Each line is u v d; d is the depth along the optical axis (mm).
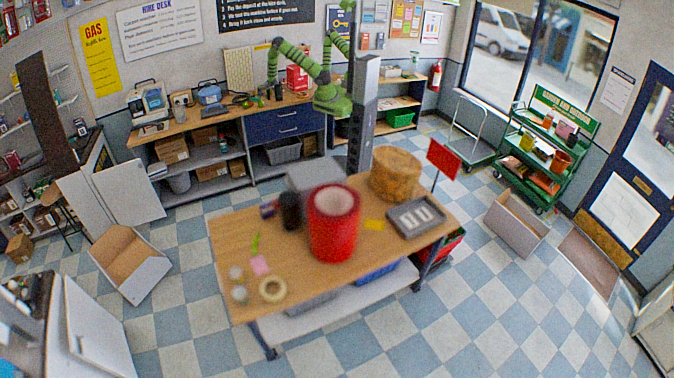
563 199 2586
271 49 1731
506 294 1895
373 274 1751
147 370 1306
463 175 3087
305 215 1426
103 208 1890
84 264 1829
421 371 1485
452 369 1476
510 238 2254
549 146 2683
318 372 1487
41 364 539
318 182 1355
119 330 1336
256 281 1159
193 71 2294
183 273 1957
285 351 1583
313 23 2565
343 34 2780
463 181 3001
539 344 1516
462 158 3079
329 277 1199
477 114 3537
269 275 1188
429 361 1536
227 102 2384
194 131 2497
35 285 780
